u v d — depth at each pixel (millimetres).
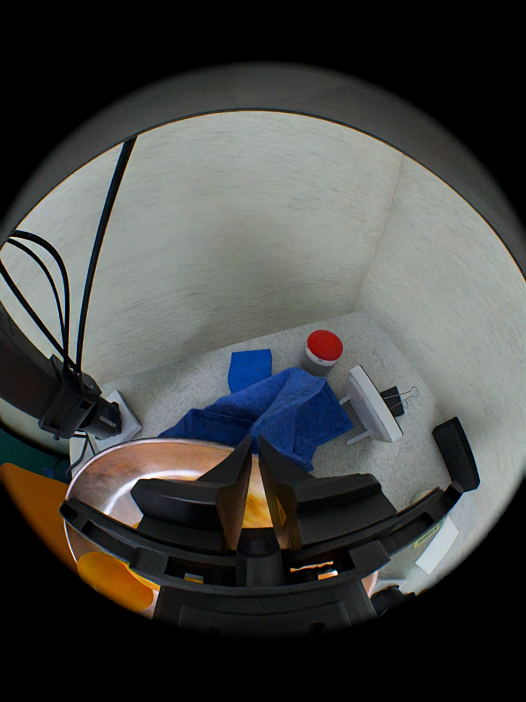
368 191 209
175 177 125
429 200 149
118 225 135
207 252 227
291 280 336
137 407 235
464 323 189
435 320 259
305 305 414
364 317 403
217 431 216
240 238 230
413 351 336
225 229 210
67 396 92
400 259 293
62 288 136
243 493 68
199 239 207
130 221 141
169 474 123
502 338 101
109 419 174
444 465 164
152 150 80
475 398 173
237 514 54
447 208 122
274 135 110
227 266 260
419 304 289
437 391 280
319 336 264
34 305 109
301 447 198
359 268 381
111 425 176
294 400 155
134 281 205
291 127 100
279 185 179
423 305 279
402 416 241
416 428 224
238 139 107
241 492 64
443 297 224
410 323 327
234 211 193
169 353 348
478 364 167
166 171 113
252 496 119
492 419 117
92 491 79
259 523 103
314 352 254
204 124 75
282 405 147
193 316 306
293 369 233
